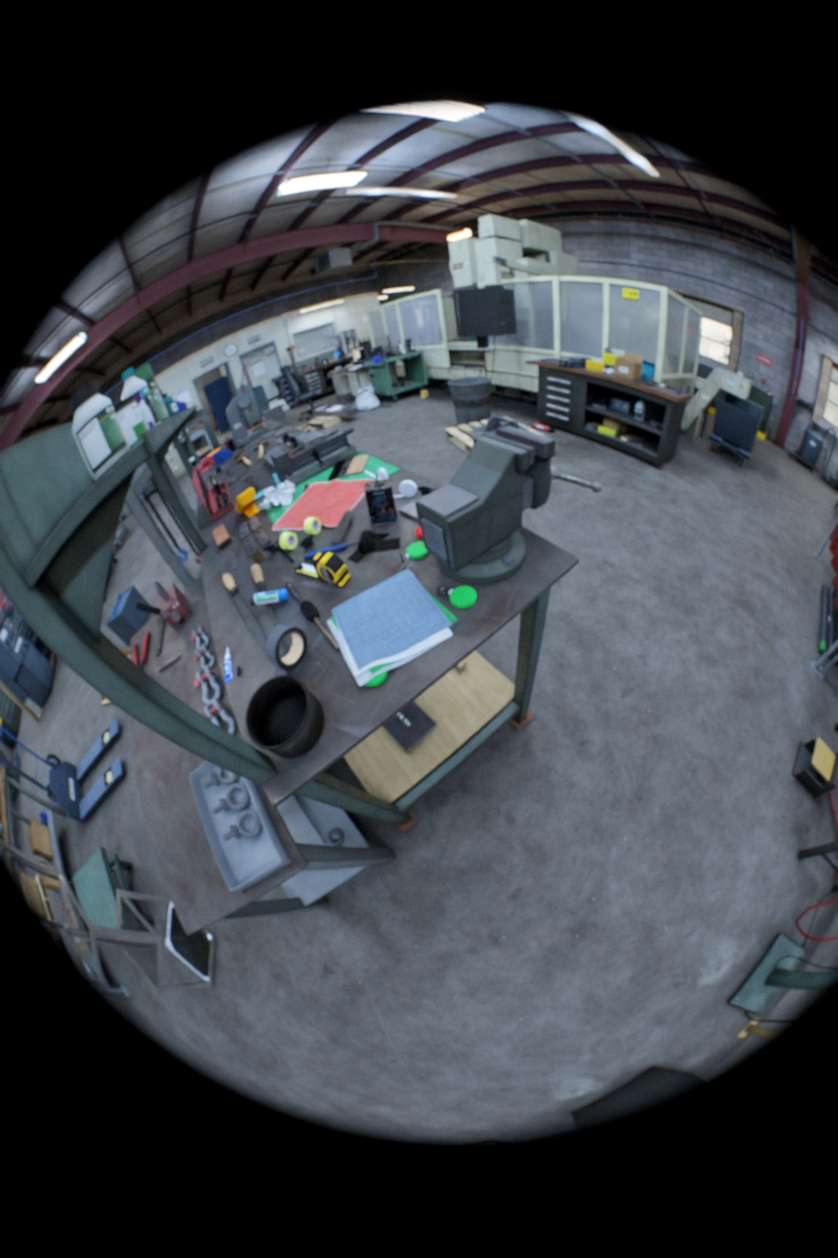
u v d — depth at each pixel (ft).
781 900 1.808
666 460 8.929
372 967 2.457
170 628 2.932
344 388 17.524
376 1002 2.064
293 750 1.445
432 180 5.474
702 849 2.922
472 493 1.849
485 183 5.732
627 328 10.812
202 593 3.226
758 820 2.872
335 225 9.275
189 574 3.510
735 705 4.103
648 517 7.214
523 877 3.215
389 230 11.804
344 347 20.357
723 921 2.078
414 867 3.402
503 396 14.479
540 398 10.509
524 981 2.256
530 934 2.706
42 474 0.278
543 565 2.209
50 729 4.416
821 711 3.495
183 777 1.841
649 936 2.338
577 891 2.990
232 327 19.815
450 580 2.199
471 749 3.726
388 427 12.836
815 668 4.035
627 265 11.258
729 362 11.753
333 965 2.420
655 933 2.342
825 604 4.735
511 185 6.085
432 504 1.792
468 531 1.854
